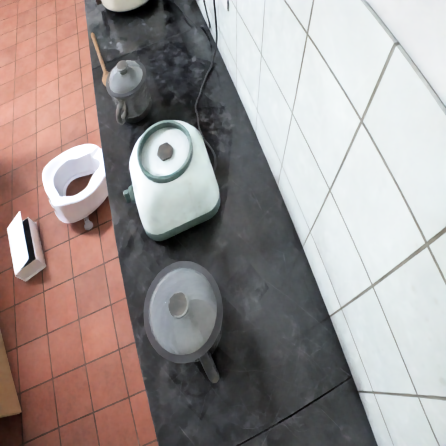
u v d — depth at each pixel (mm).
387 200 344
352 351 559
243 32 672
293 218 706
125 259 693
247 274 676
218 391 587
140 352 617
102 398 1303
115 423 1264
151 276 678
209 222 723
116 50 963
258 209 734
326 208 519
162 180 575
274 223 720
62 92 2021
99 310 1457
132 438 1241
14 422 1256
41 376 1334
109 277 1520
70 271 1533
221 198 746
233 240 706
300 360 605
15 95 2037
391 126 302
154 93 881
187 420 567
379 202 361
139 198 605
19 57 2198
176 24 1002
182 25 998
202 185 618
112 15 1040
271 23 516
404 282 347
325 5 349
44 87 2051
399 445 449
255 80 692
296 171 609
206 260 689
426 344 328
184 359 430
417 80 249
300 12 411
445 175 246
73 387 1319
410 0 237
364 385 537
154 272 681
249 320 639
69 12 2389
